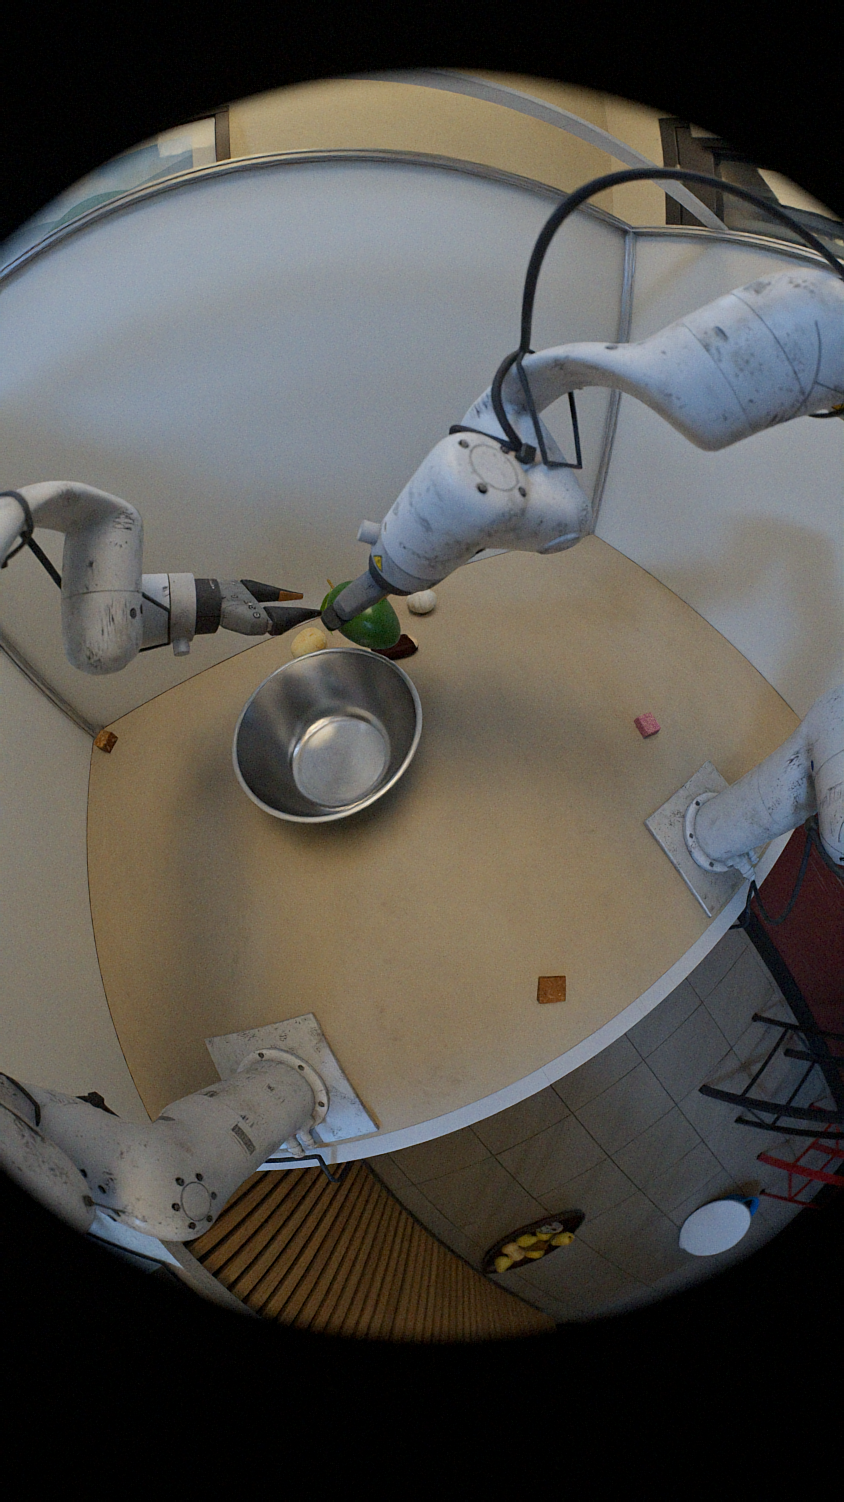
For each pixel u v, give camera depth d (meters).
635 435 0.598
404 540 0.236
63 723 0.467
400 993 0.333
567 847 0.428
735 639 0.618
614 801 0.459
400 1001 0.327
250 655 0.666
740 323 0.056
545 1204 0.321
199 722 0.574
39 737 0.383
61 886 0.312
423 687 0.593
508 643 0.644
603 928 0.360
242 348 0.277
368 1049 0.288
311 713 0.552
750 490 0.426
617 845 0.422
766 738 0.489
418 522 0.214
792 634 0.471
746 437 0.113
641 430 0.575
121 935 0.340
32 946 0.192
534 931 0.369
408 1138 0.211
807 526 0.348
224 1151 0.084
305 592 0.657
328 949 0.365
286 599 0.432
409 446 0.527
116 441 0.272
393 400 0.447
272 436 0.408
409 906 0.397
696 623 0.672
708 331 0.073
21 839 0.265
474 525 0.196
